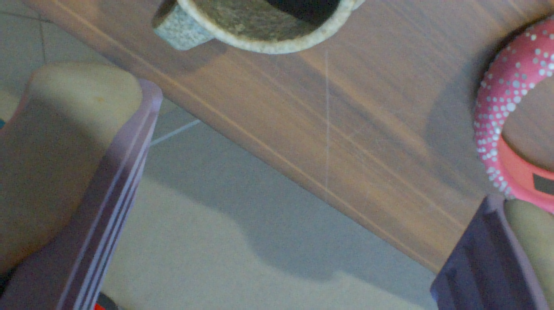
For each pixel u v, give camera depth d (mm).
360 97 391
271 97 406
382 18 343
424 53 355
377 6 338
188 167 1707
